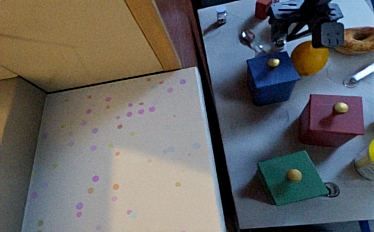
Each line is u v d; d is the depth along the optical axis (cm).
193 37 73.7
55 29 24.0
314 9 45.2
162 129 28.7
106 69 31.0
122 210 25.5
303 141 48.2
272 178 39.0
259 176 44.7
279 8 48.3
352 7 62.2
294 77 45.9
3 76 30.4
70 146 30.4
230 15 69.9
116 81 33.6
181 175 25.8
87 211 26.3
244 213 47.0
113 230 24.8
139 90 31.9
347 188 45.2
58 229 26.1
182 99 29.9
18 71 29.9
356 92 52.6
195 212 23.9
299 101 54.4
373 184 44.6
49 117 33.1
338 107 39.2
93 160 28.8
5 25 23.0
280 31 51.5
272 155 50.6
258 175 45.7
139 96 31.4
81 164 28.9
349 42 54.4
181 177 25.7
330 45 43.7
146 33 25.3
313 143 48.0
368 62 54.9
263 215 46.2
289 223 44.7
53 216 26.9
